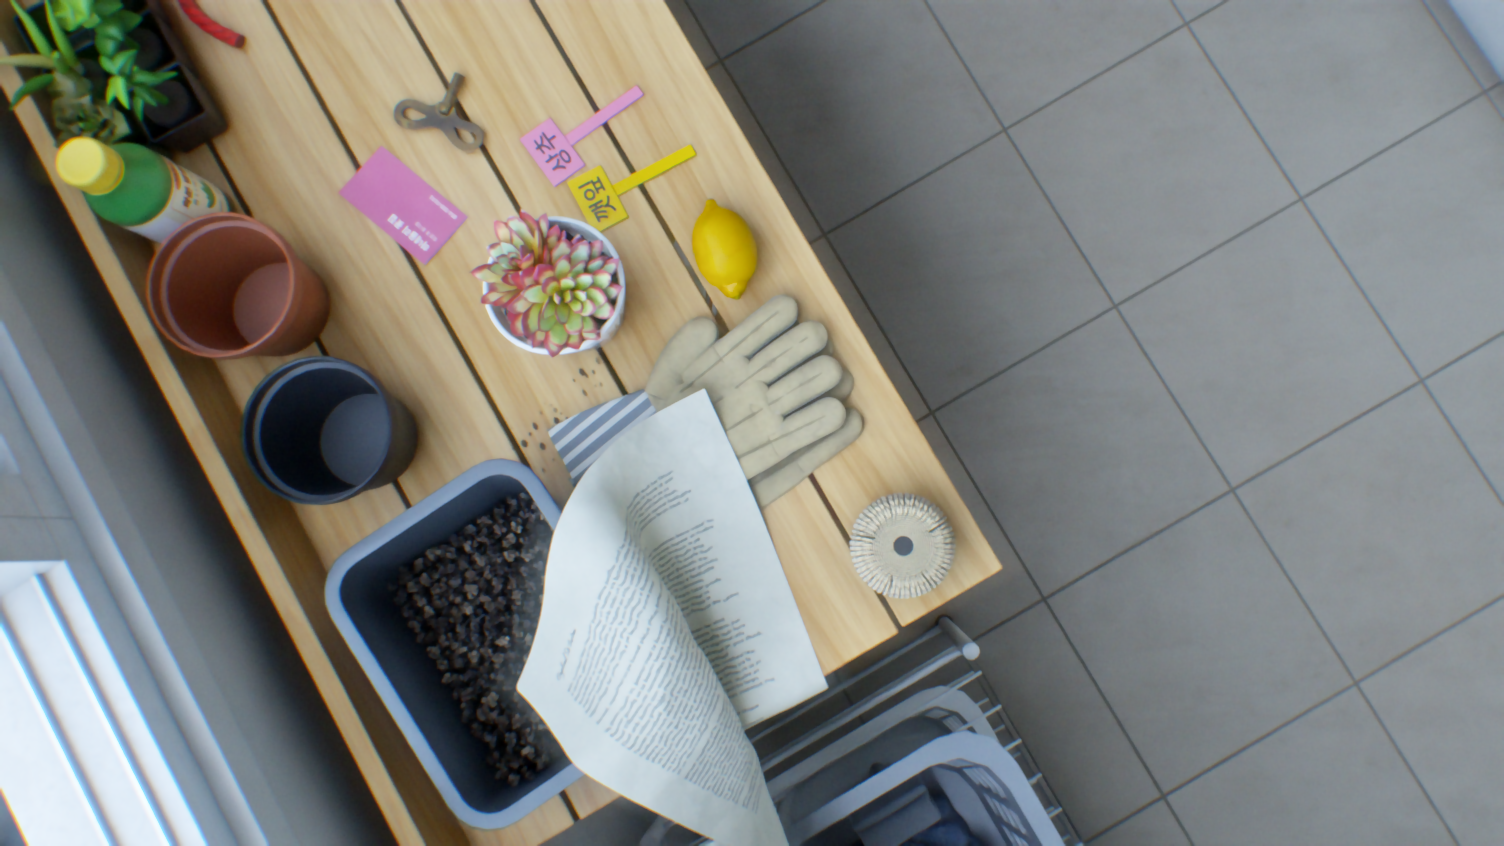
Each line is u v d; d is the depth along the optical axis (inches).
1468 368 68.27
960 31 71.42
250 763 30.87
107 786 28.79
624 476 35.00
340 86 39.22
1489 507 67.39
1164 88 70.62
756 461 36.67
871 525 34.33
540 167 38.63
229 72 39.38
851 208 70.48
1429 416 68.04
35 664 29.17
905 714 56.99
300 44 39.42
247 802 29.84
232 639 33.30
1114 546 67.82
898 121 70.95
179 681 30.19
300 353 38.29
